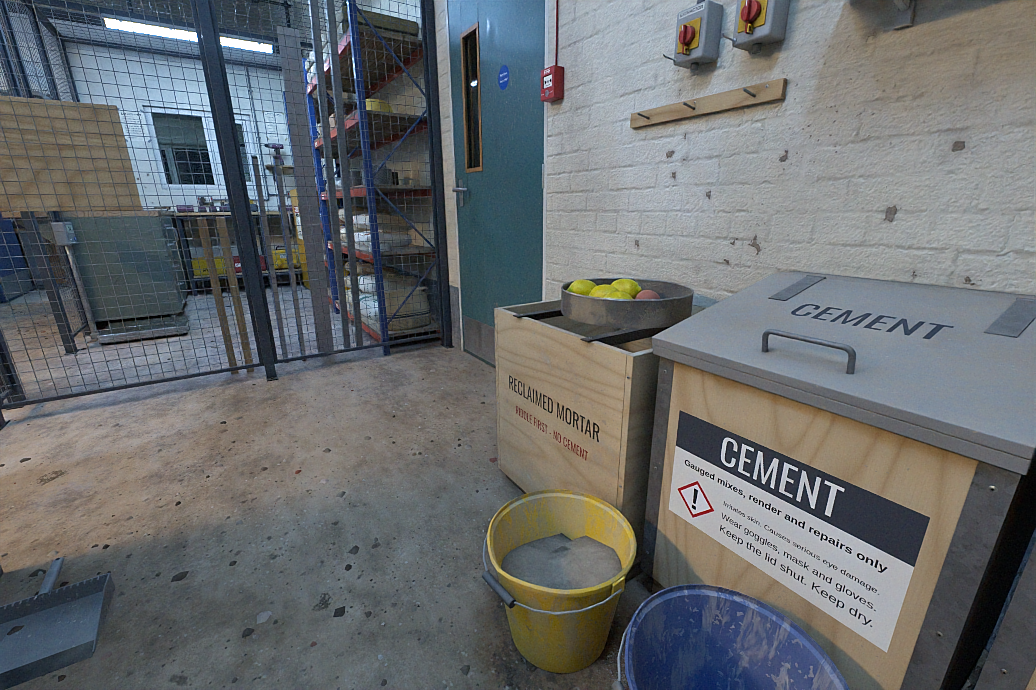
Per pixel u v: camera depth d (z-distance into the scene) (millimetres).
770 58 1120
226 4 7494
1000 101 813
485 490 1521
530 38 1881
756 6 1043
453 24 2388
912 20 892
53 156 1886
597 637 899
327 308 2832
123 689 897
